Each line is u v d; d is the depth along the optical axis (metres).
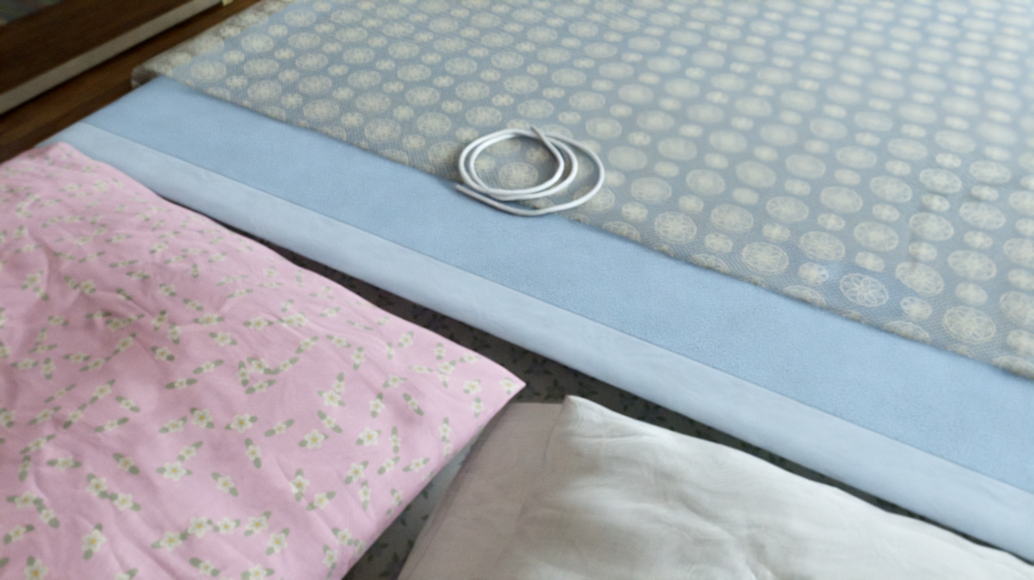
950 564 0.416
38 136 2.048
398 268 0.718
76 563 0.409
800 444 0.579
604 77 0.982
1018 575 0.420
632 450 0.496
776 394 0.613
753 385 0.619
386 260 0.726
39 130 2.070
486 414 0.570
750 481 0.459
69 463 0.445
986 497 0.546
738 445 0.634
